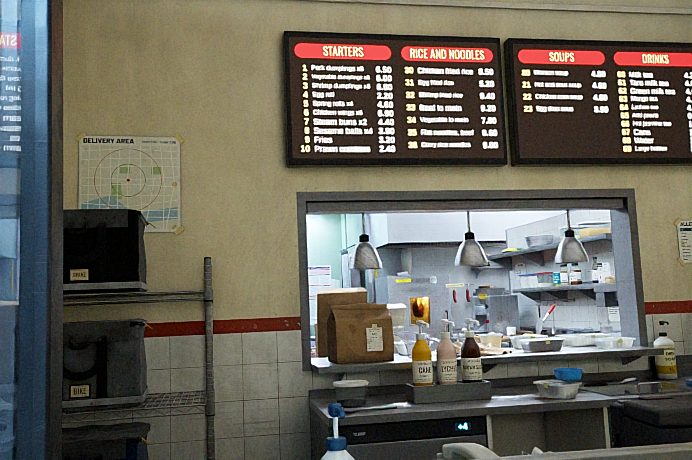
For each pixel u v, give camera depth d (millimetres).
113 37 3060
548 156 3306
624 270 3464
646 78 3449
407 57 3232
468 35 3372
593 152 3351
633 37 3536
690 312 3420
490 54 3311
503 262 7951
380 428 2551
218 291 3019
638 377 3315
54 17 590
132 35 3076
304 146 3095
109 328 2493
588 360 3295
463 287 9870
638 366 3338
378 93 3186
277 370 3027
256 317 3036
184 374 2954
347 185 3178
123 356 2504
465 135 3241
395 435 2559
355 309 3083
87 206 2954
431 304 8964
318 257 11487
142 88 3058
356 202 3202
